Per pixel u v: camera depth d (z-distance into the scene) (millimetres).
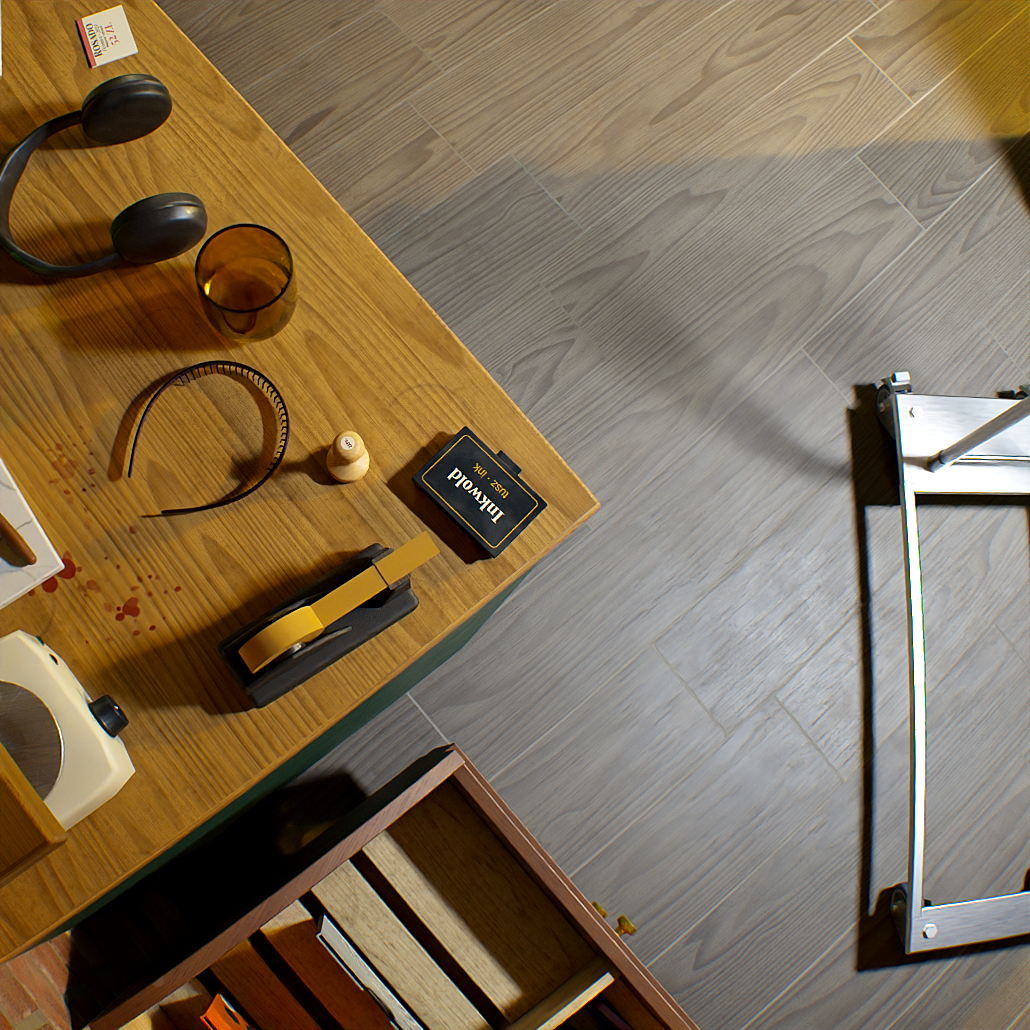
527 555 916
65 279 988
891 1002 1581
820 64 2127
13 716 785
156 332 973
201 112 1040
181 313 978
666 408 1901
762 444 1882
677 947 1625
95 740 795
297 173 1020
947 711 1735
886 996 1584
